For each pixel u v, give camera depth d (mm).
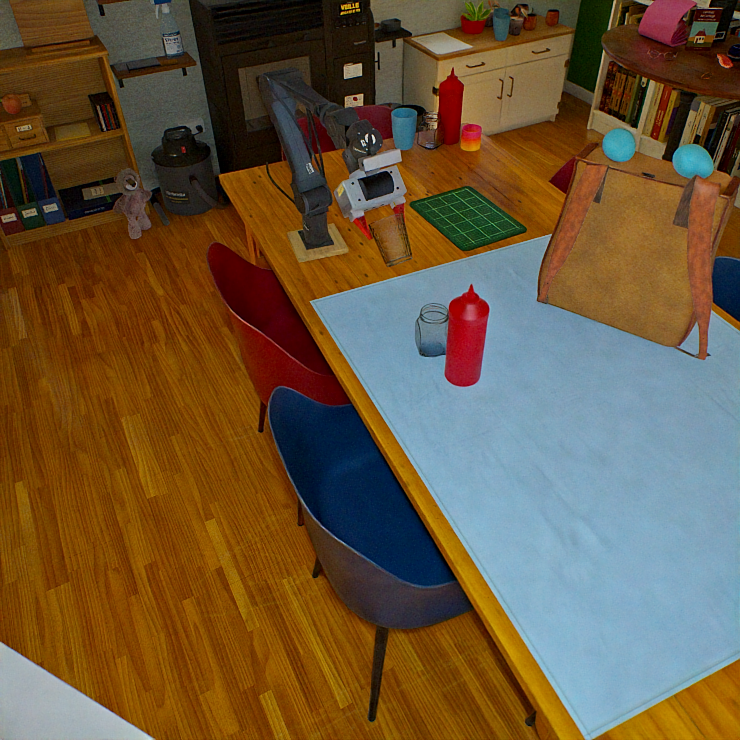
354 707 1681
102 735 916
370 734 1635
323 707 1682
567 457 1278
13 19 2902
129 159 3320
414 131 2207
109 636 1826
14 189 3299
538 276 1586
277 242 1846
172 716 1673
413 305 1628
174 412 2433
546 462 1270
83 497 2165
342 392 1725
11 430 2383
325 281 1709
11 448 2322
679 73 2710
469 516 1185
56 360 2651
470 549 1137
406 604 1283
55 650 1801
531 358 1482
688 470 1250
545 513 1187
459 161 2178
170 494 2168
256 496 2156
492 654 1772
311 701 1693
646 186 1310
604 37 3046
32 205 3144
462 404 1384
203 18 2969
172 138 3271
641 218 1353
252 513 2109
